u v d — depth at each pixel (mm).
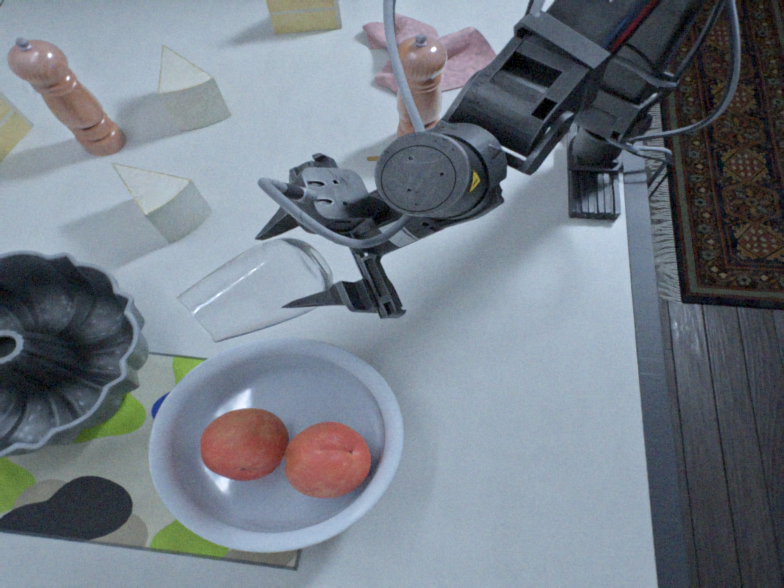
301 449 598
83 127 806
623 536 639
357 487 651
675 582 623
